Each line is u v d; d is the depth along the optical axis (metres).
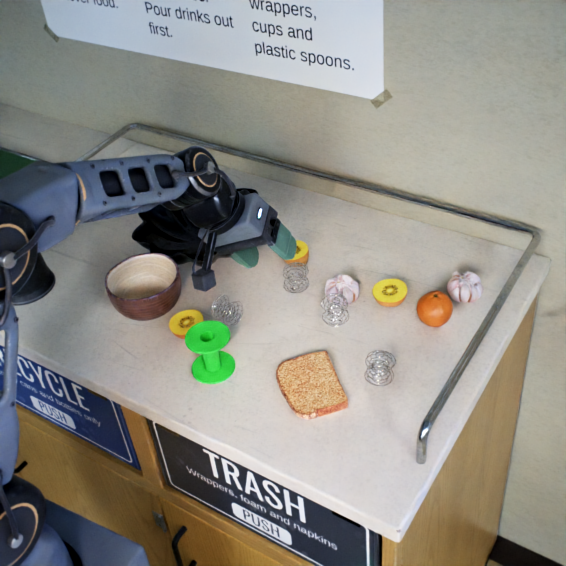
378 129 1.389
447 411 1.102
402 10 1.227
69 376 1.247
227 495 1.216
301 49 1.377
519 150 1.257
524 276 1.311
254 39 1.423
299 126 1.488
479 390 1.134
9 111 1.967
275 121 1.515
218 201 1.010
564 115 1.180
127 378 1.207
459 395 1.123
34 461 1.639
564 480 1.657
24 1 1.722
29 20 1.751
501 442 1.519
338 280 1.292
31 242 0.729
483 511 1.579
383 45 1.282
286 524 1.160
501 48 1.173
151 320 1.307
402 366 1.177
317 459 1.058
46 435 1.504
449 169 1.354
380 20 1.256
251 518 1.216
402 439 1.072
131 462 1.355
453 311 1.260
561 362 1.470
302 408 1.114
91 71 1.735
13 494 0.810
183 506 1.331
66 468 1.552
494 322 1.232
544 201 1.286
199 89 1.579
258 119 1.537
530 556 1.875
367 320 1.261
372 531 1.031
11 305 0.757
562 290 1.371
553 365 1.485
